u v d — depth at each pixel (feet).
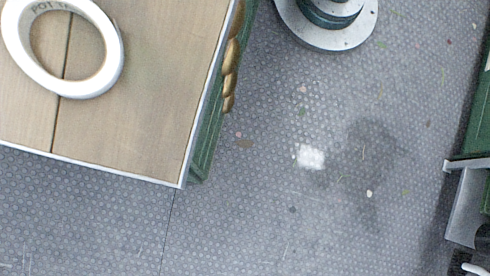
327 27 3.632
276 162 4.046
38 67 0.861
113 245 3.554
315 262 4.562
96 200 3.365
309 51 3.820
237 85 3.634
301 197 4.273
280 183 4.131
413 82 4.430
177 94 1.062
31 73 0.858
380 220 4.770
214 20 1.037
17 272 3.202
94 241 3.458
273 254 4.322
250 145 3.875
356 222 4.640
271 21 3.559
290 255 4.409
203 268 4.031
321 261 4.591
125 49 0.961
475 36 4.609
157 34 0.985
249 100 3.732
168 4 0.972
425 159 4.803
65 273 3.403
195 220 3.859
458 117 4.844
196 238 3.914
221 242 4.040
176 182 1.142
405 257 5.080
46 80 0.875
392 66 4.258
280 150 4.026
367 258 4.840
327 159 4.272
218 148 3.750
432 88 4.561
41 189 3.115
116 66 0.935
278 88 3.815
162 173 1.114
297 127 4.027
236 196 3.972
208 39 1.048
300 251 4.447
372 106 4.306
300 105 3.967
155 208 3.647
